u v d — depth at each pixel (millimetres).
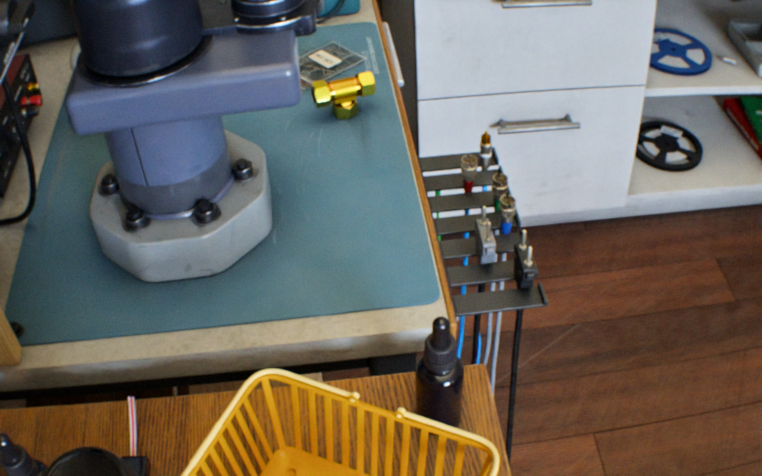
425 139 1535
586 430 1437
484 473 502
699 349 1533
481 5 1340
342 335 669
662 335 1567
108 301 712
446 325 530
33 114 868
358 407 526
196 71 609
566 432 1438
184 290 714
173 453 602
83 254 756
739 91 1523
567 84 1464
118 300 712
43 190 829
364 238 740
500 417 1475
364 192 783
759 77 1537
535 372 1537
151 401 637
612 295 1650
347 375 1570
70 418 630
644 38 1396
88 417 629
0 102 834
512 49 1405
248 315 688
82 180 834
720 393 1455
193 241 691
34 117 933
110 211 722
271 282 712
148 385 726
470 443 499
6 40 540
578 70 1442
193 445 606
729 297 1616
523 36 1387
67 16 1031
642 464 1375
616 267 1703
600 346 1564
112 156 687
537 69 1438
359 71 929
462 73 1436
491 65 1427
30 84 904
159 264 706
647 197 1702
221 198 721
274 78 608
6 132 829
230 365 682
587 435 1429
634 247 1739
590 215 1797
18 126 696
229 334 678
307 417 617
